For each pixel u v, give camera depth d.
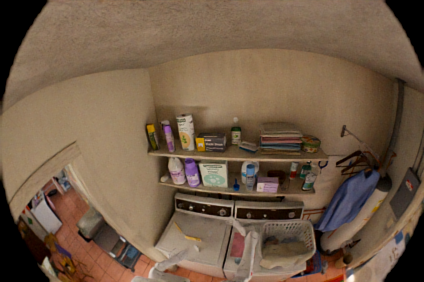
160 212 1.270
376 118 0.673
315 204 1.284
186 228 1.218
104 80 0.647
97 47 0.278
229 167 1.320
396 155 0.458
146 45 0.474
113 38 0.279
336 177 1.068
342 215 0.698
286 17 0.285
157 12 0.230
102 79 0.629
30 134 0.170
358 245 0.685
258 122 1.063
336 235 0.977
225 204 1.307
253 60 0.865
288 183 1.075
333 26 0.229
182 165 1.200
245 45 0.734
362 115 0.740
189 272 1.304
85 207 2.185
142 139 1.083
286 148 0.839
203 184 1.212
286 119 0.992
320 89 0.809
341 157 0.952
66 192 2.493
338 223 0.747
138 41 0.395
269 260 0.660
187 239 1.095
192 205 1.394
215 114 1.122
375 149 0.782
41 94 0.214
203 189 1.153
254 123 1.075
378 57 0.230
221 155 0.979
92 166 0.600
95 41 0.231
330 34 0.305
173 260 0.745
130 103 0.921
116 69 0.709
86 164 0.556
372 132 0.744
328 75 0.738
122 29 0.250
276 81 0.890
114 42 0.312
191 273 1.290
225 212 1.289
